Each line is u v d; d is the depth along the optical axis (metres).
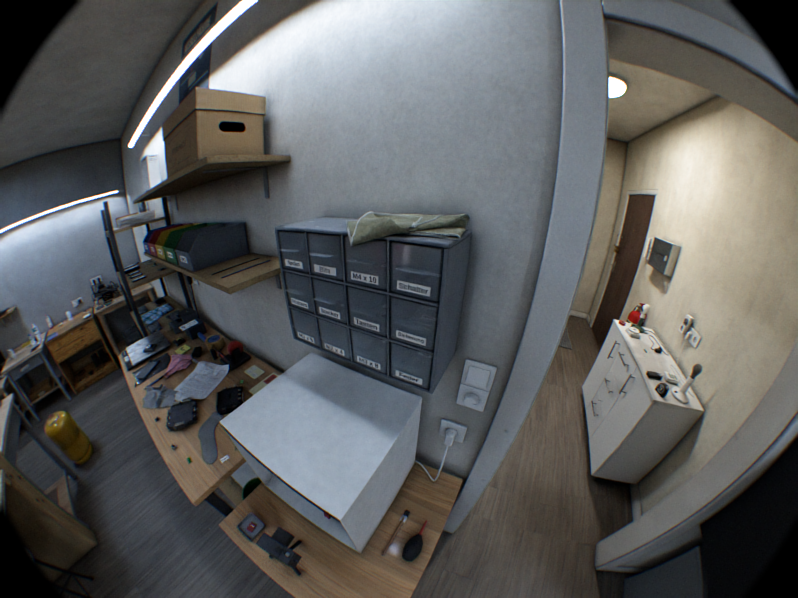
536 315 0.471
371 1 0.324
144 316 1.382
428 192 0.487
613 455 1.127
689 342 1.048
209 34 0.382
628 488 1.150
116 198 1.800
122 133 1.463
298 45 0.437
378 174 0.517
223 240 0.738
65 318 1.449
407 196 0.510
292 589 0.414
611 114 1.629
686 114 0.928
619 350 1.482
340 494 0.417
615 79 0.998
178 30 0.553
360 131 0.489
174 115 0.429
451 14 0.293
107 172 1.577
